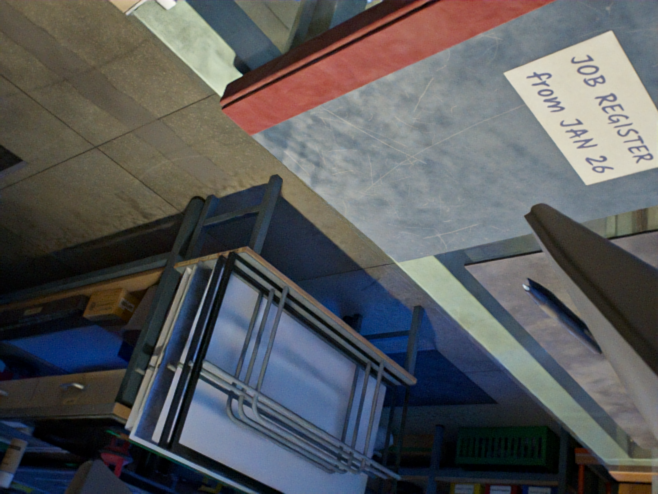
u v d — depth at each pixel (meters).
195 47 0.470
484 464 3.613
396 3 0.378
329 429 2.401
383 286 2.646
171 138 2.139
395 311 2.802
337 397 2.457
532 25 0.358
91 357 3.206
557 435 3.597
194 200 2.380
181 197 2.420
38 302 2.852
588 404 0.868
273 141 0.487
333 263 2.580
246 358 2.150
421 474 3.759
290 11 1.615
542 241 0.078
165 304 2.194
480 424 3.711
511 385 3.178
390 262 2.483
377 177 0.495
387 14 0.378
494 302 0.709
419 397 3.565
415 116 0.434
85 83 2.004
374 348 2.425
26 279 3.378
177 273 2.251
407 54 0.392
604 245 0.070
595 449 0.962
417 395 3.546
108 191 2.494
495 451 3.611
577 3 0.341
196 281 2.095
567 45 0.364
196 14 0.445
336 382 2.464
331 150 0.481
